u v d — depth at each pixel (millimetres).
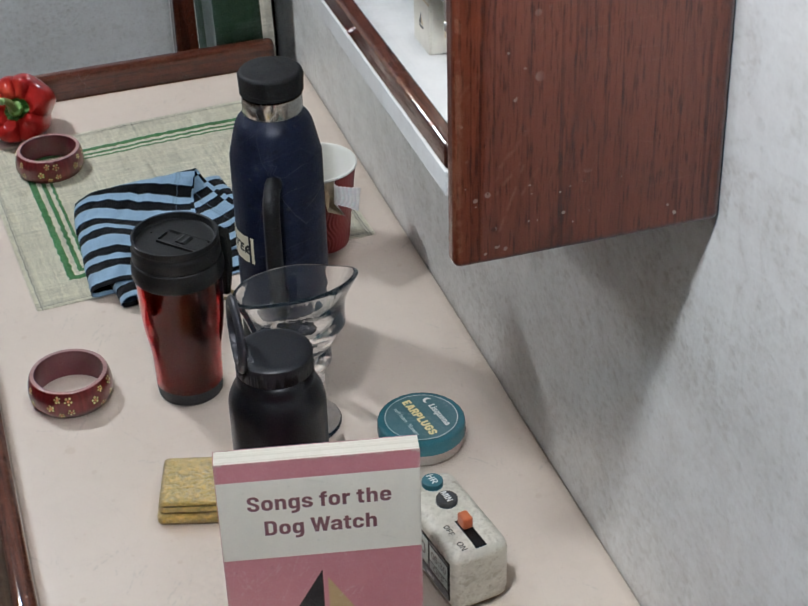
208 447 1488
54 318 1672
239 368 1209
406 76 1045
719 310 1064
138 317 1670
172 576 1345
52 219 1839
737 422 1069
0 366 1603
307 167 1510
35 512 1416
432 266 1720
